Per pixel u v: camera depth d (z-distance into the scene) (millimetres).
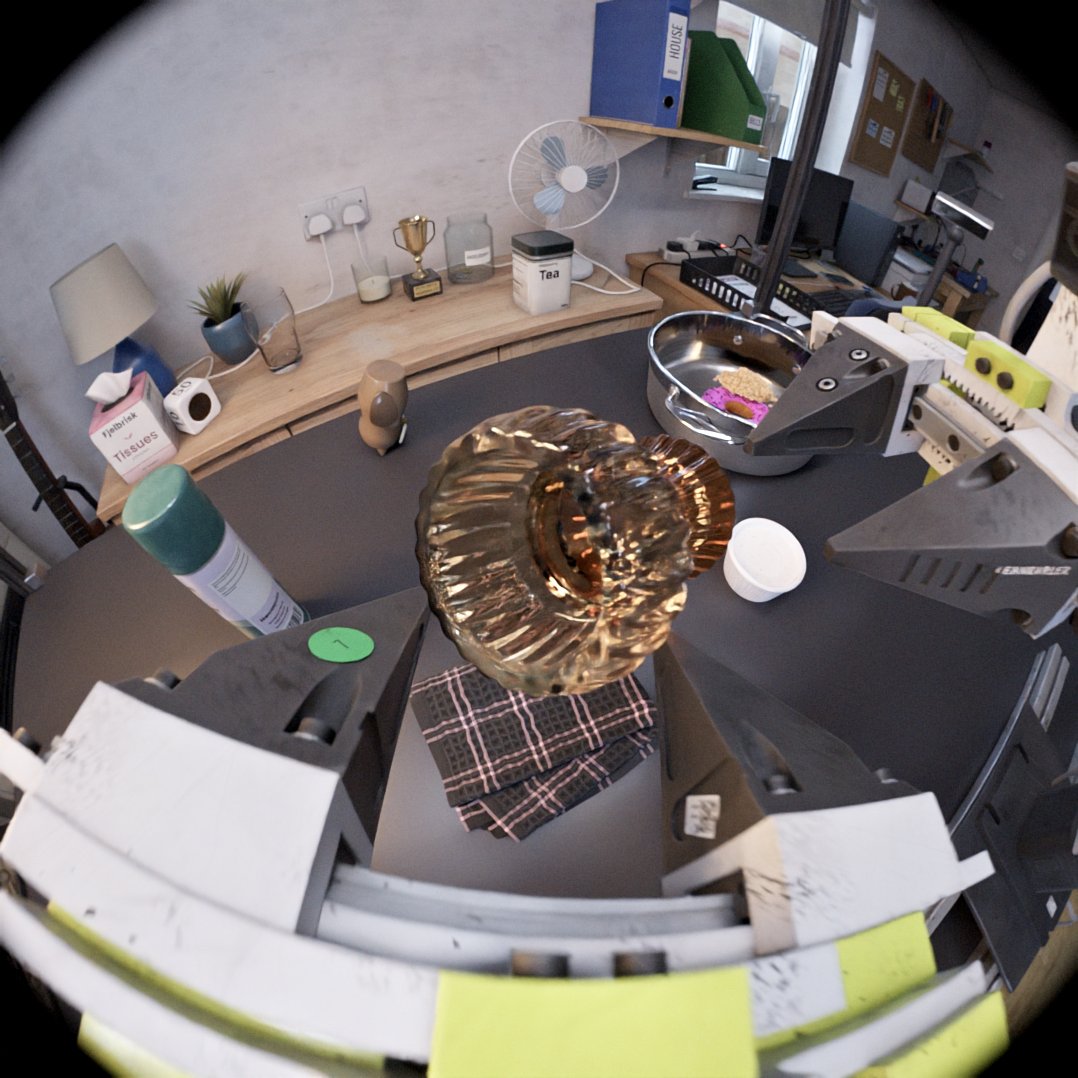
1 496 565
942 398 107
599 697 330
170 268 576
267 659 64
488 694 328
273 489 474
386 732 73
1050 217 998
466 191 804
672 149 889
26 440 472
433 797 304
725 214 1165
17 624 550
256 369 692
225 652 62
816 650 374
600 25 525
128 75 226
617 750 312
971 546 70
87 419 653
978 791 263
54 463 646
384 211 755
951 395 105
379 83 514
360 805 57
